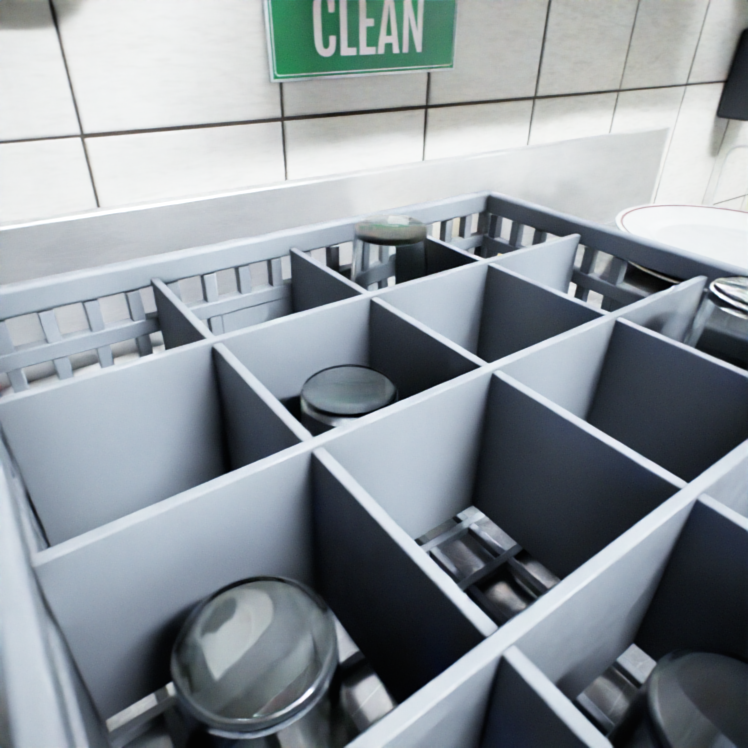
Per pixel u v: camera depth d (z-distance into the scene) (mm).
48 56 462
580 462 284
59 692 161
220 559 255
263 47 556
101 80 490
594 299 726
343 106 633
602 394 404
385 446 290
